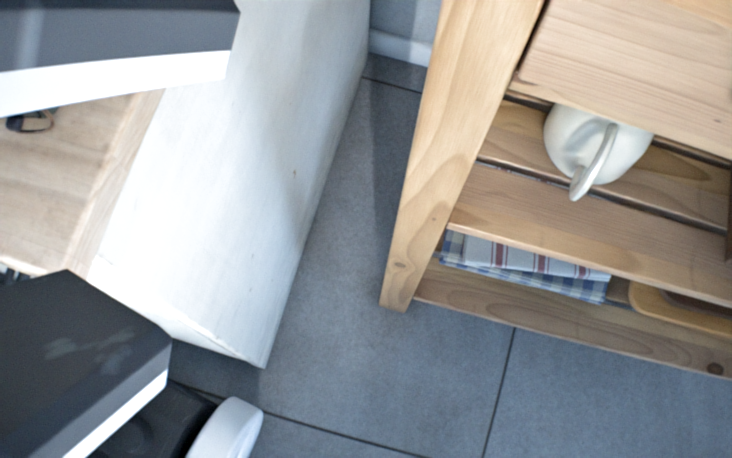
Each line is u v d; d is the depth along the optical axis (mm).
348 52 933
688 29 247
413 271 755
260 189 647
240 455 908
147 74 51
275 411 964
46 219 280
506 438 964
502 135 601
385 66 1154
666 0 216
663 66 276
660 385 996
